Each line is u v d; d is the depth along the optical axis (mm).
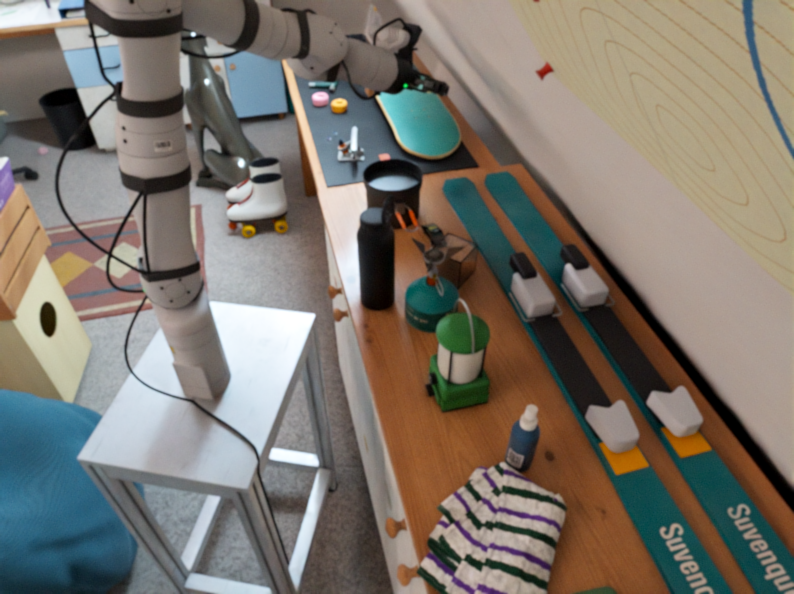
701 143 218
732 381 703
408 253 1355
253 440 1028
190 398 1096
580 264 1208
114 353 2136
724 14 138
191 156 3196
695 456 944
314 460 1656
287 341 1203
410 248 1369
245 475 978
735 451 965
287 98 3737
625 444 920
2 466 1395
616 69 254
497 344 1145
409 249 1366
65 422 1490
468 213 1460
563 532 866
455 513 860
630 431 930
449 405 1015
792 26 116
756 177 191
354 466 1796
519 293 1192
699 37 159
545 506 855
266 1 3082
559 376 1067
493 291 1259
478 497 886
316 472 1781
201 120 2733
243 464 993
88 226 2710
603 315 1171
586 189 751
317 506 1553
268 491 1734
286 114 3568
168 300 902
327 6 3556
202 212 2800
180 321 965
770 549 831
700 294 478
